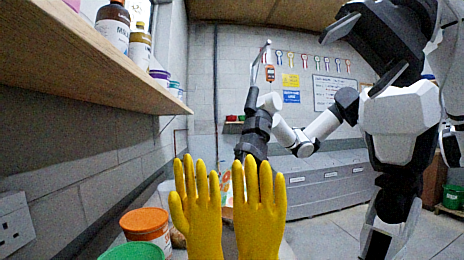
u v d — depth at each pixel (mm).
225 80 2484
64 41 111
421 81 367
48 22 82
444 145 213
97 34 136
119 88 305
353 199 2244
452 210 1431
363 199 2286
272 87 2614
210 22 2356
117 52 181
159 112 849
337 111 660
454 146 198
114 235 440
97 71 198
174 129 1489
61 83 213
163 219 391
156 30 1272
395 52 148
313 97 2748
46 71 158
